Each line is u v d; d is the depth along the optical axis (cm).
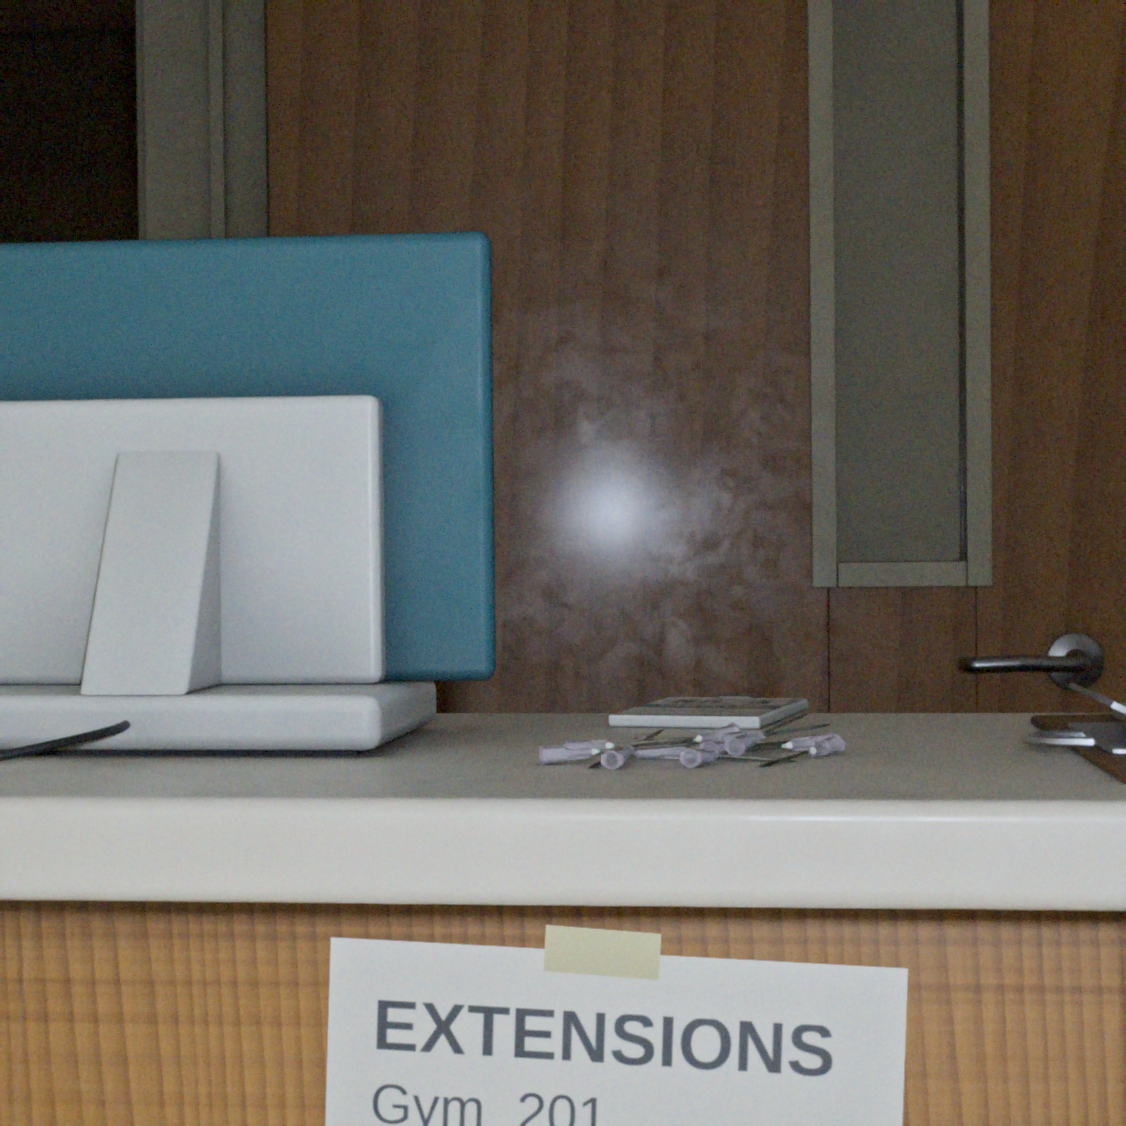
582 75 252.9
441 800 69.3
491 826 68.8
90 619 88.1
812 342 252.7
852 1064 79.7
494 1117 81.2
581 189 253.1
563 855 68.6
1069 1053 78.8
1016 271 252.4
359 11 253.2
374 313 88.2
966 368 252.5
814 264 252.5
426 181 253.4
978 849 67.1
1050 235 252.3
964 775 74.0
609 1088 80.7
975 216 252.1
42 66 874.6
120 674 83.4
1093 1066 78.7
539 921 80.9
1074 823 66.7
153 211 260.6
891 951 79.5
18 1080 83.4
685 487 253.5
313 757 82.0
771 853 67.8
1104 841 66.6
